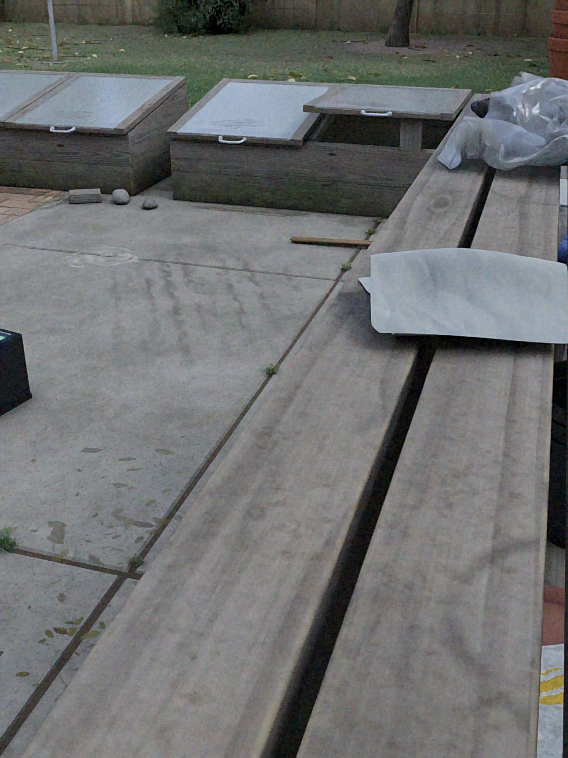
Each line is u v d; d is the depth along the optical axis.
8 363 2.076
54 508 1.745
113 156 3.918
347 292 0.553
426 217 0.712
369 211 3.679
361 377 0.443
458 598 0.291
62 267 3.081
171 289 2.883
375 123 4.174
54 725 0.242
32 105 4.125
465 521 0.331
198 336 2.531
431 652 0.268
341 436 0.389
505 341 0.485
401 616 0.283
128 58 9.221
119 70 8.097
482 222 0.700
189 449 1.956
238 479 0.357
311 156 3.648
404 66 8.628
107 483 1.829
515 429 0.395
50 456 1.925
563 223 2.015
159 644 0.271
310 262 3.142
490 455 0.375
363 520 0.388
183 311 2.707
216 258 3.177
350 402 0.418
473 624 0.280
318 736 0.239
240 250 3.264
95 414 2.102
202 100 4.054
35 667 1.356
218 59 9.052
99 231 3.478
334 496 0.346
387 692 0.254
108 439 1.994
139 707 0.248
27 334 2.539
